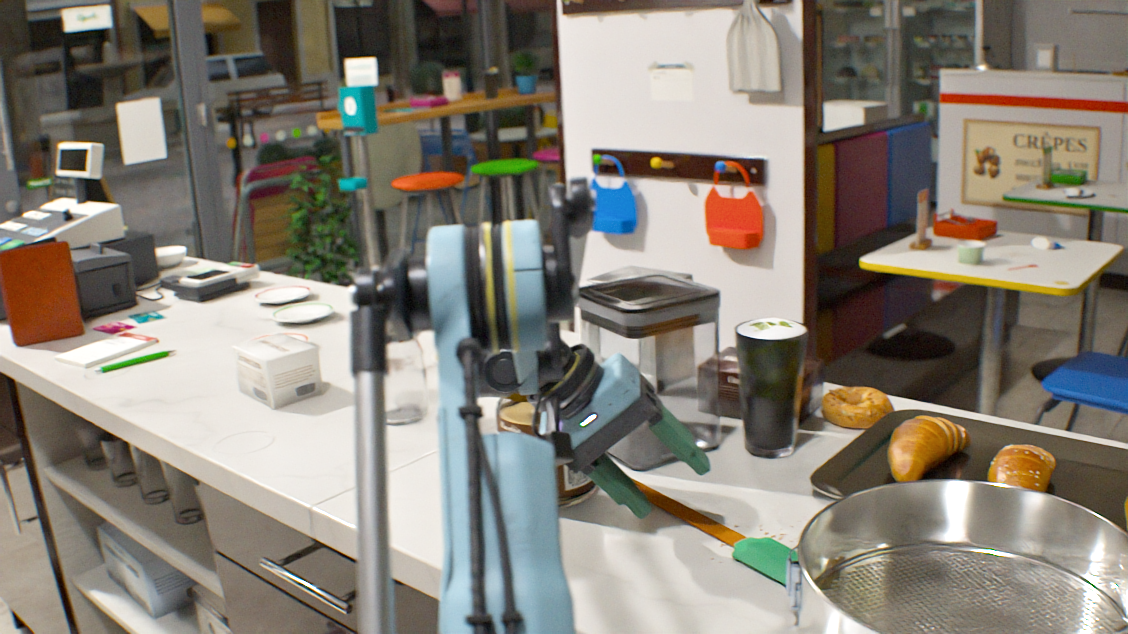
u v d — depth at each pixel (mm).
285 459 1179
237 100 15197
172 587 1858
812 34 2574
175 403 1388
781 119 2703
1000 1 6873
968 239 2895
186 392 1431
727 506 1005
